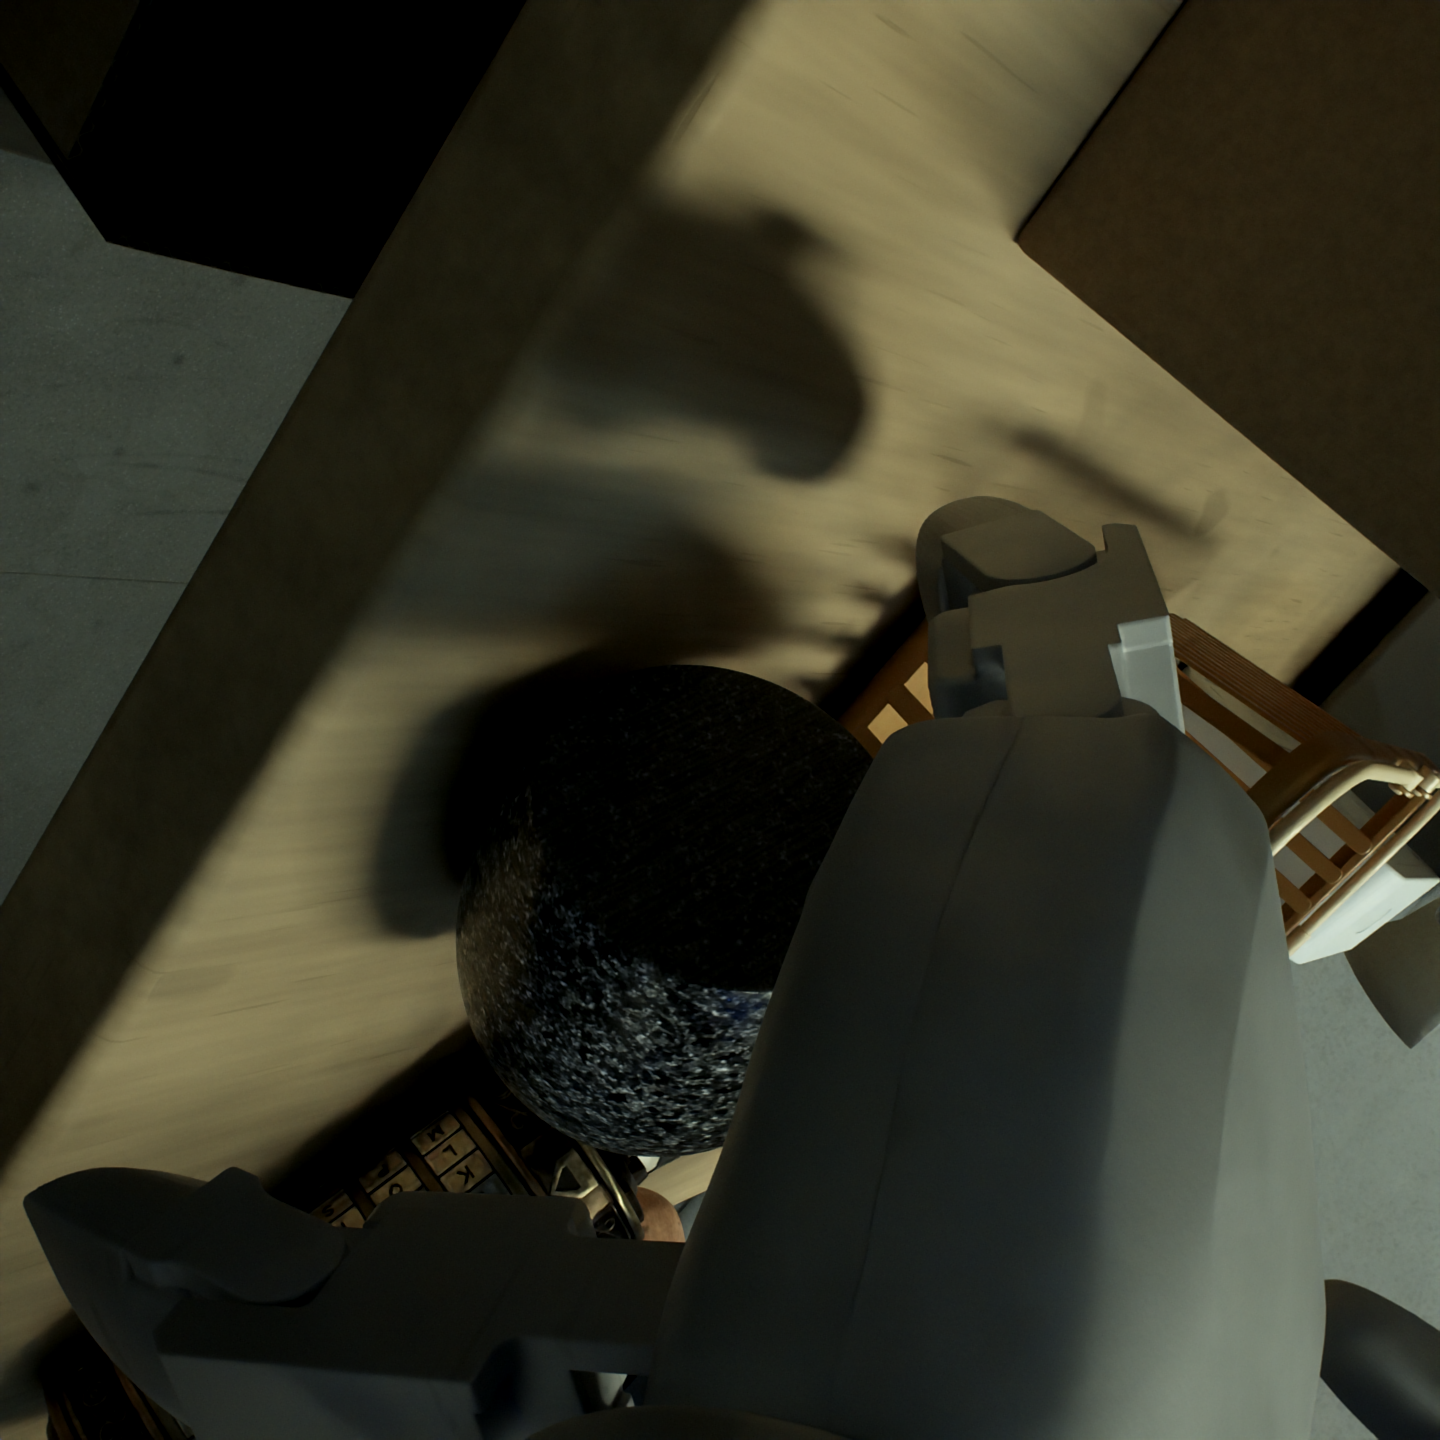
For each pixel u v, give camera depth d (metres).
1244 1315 0.136
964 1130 0.123
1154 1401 0.117
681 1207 2.025
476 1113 0.324
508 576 0.227
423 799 0.255
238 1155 0.306
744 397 0.233
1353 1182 1.975
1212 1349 0.125
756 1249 0.125
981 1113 0.124
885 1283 0.118
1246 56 0.228
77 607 1.509
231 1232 0.169
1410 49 0.217
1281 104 0.226
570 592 0.240
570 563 0.234
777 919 0.235
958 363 0.267
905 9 0.195
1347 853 0.425
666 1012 0.228
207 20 0.664
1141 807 0.144
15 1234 0.271
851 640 0.320
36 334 1.269
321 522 0.218
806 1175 0.127
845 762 0.256
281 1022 0.278
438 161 0.206
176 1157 0.289
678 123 0.187
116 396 1.363
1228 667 0.348
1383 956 0.976
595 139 0.193
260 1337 0.153
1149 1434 0.116
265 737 0.225
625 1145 0.254
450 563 0.216
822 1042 0.134
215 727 0.230
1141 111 0.237
